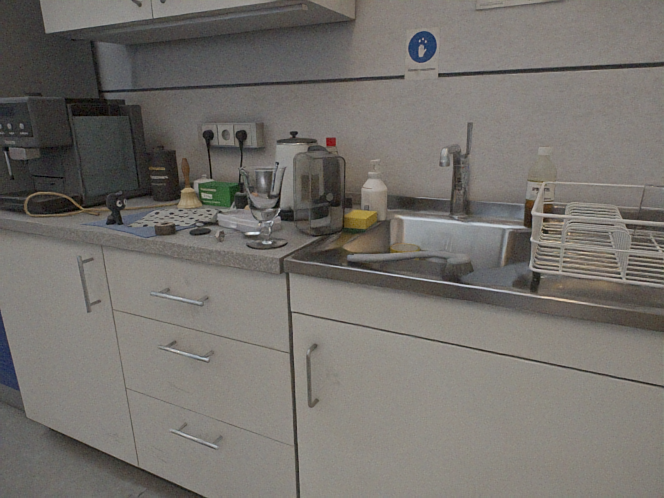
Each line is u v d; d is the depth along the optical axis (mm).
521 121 1257
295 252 1024
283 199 1291
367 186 1251
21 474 1593
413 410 940
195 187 1611
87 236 1234
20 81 1634
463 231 1241
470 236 1235
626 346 728
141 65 1804
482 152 1323
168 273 1168
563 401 796
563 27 1157
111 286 1287
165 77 1766
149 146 1900
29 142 1366
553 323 769
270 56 1543
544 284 797
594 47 1140
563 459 824
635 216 1159
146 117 1865
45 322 1493
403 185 1456
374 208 1254
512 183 1310
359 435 1022
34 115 1334
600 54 1138
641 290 764
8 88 1602
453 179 1274
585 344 755
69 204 1465
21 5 1609
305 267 941
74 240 1264
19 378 1675
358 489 1066
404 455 981
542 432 829
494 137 1298
